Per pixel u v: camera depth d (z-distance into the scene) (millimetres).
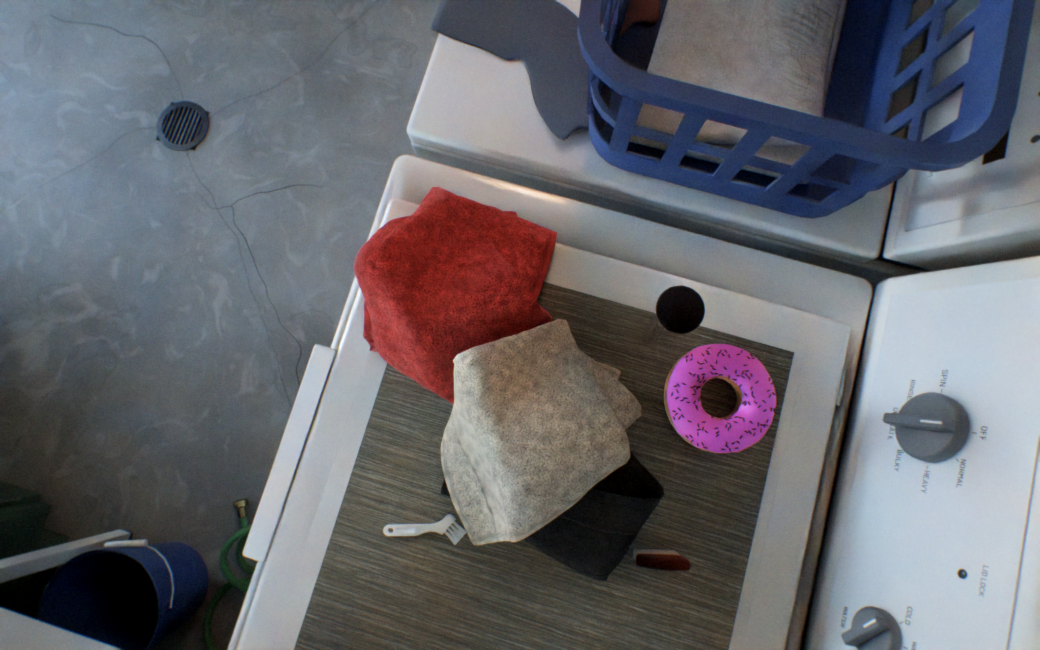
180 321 1595
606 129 669
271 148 1668
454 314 578
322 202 1638
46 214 1655
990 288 512
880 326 607
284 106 1688
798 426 595
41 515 1401
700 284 623
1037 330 467
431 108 684
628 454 545
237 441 1539
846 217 650
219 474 1527
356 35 1718
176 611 1323
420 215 595
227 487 1521
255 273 1611
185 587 1364
